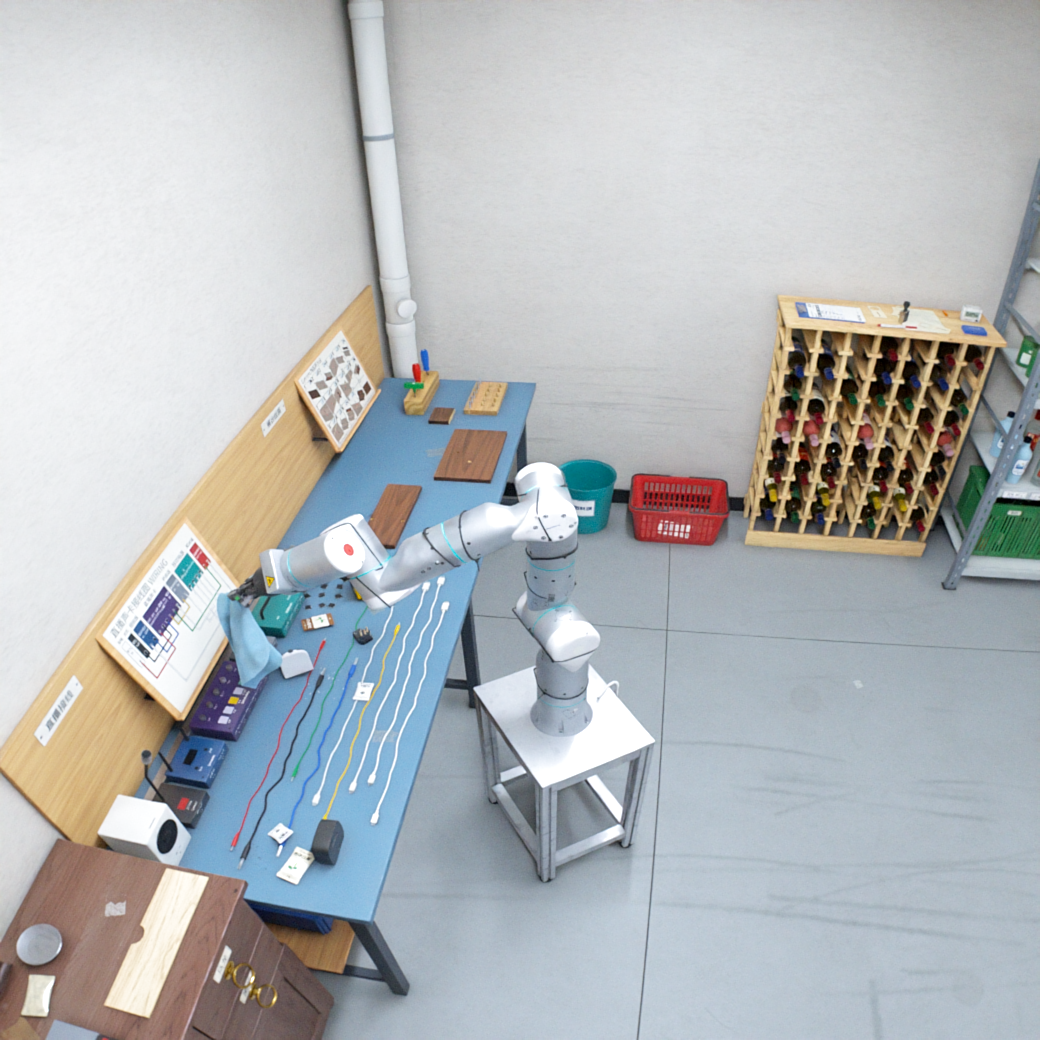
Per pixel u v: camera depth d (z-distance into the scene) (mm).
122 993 1228
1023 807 2472
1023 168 2551
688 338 3305
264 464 2395
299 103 2302
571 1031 1991
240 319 2172
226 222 2010
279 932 2101
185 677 1857
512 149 2851
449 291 3314
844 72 2453
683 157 2778
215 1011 1320
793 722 2853
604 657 3155
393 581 1660
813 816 2527
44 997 1200
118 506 1709
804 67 2468
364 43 2504
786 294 3095
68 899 1381
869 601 3347
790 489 3597
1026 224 2647
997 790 2540
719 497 3745
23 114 1214
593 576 3539
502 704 2166
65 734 1527
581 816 2580
